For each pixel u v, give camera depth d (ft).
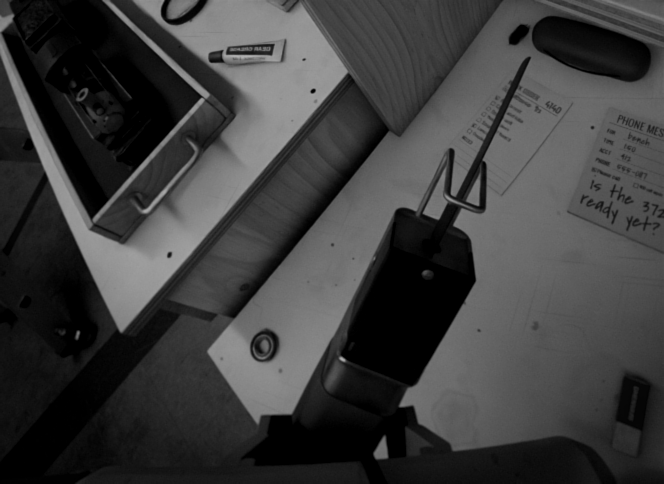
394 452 0.614
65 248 5.389
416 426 0.618
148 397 3.926
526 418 1.302
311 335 1.687
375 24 1.745
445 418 1.374
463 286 0.587
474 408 1.367
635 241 1.517
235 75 2.037
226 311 1.841
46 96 2.328
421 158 2.028
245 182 1.668
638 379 1.265
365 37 1.728
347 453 0.574
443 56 2.167
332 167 2.034
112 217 1.593
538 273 1.572
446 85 2.222
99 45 2.446
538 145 1.875
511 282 1.585
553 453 0.506
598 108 1.884
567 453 0.502
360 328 0.610
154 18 2.538
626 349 1.328
